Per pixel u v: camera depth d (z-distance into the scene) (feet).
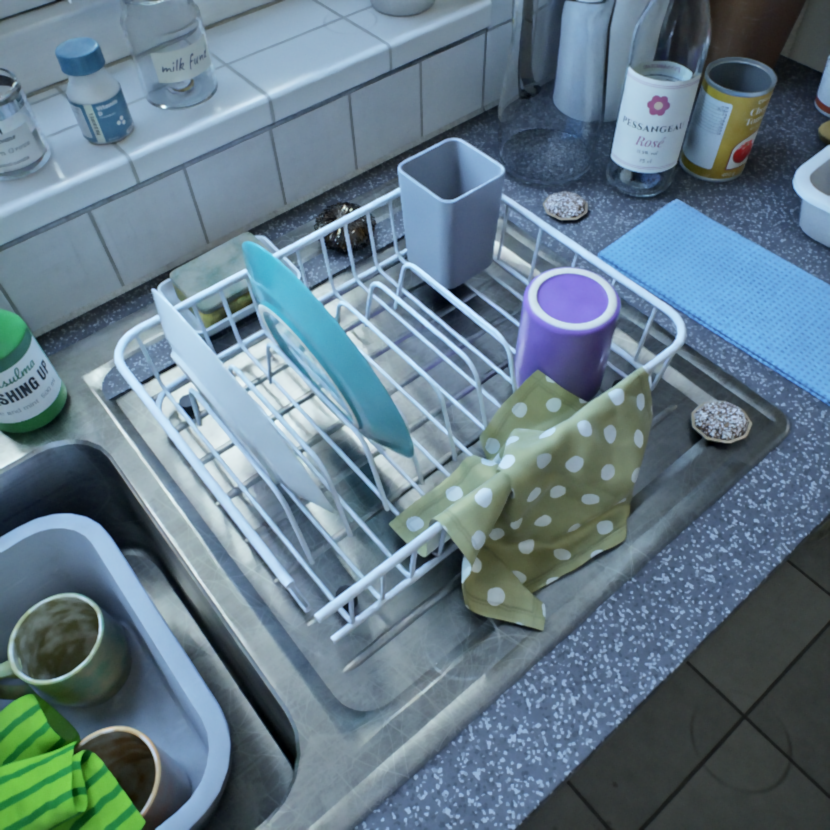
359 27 2.623
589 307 1.918
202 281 2.328
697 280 2.451
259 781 2.101
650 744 4.396
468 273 2.362
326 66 2.468
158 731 2.179
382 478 2.055
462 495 1.939
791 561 5.071
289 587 1.571
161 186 2.356
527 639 1.751
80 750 1.871
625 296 2.436
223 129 2.330
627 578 1.840
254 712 2.215
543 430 2.055
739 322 2.327
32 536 2.076
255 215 2.674
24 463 2.112
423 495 1.946
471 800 1.558
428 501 1.929
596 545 1.884
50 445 2.131
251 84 2.412
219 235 2.625
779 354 2.244
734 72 2.679
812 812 4.161
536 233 2.635
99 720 2.202
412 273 2.546
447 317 2.417
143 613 1.926
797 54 4.621
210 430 2.167
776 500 1.968
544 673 1.712
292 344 1.802
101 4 2.382
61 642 2.275
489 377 2.255
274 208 2.711
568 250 2.577
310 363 1.774
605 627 1.774
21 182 2.125
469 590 1.771
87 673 2.031
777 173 2.809
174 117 2.307
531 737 1.630
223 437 2.151
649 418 1.936
